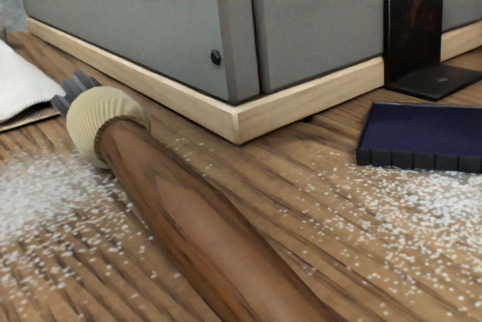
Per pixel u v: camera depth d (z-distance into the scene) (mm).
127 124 180
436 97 238
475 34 315
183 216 123
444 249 136
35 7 451
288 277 102
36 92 263
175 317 120
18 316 125
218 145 213
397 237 143
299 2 211
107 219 164
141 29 258
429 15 270
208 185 137
